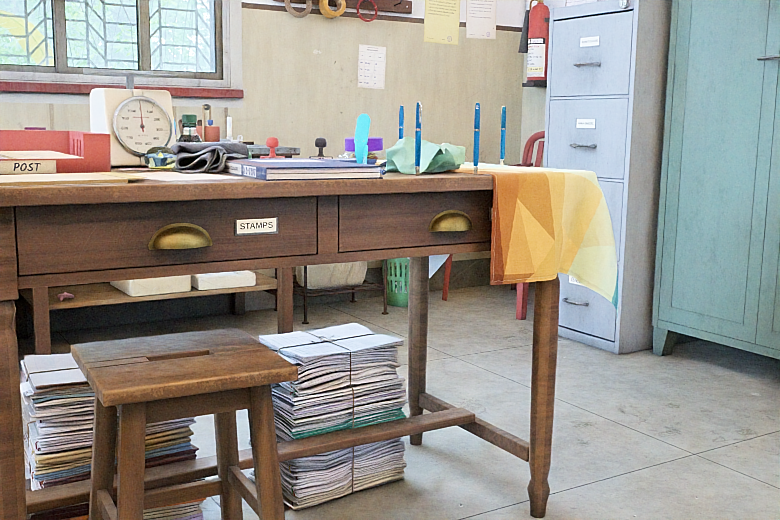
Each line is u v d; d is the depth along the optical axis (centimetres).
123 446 132.5
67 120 341.9
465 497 200.3
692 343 346.4
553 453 228.0
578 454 227.5
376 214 156.2
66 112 341.3
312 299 411.0
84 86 340.5
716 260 300.8
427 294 226.0
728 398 276.5
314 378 195.2
